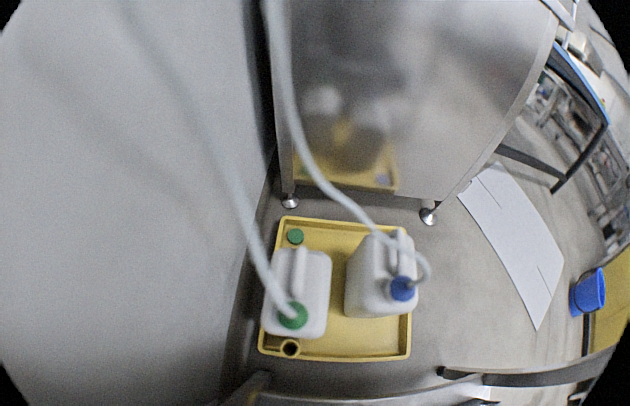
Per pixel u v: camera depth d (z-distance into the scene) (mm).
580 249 590
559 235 687
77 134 90
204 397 275
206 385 296
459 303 572
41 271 57
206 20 209
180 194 255
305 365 488
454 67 295
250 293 600
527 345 392
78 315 84
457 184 572
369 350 485
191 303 287
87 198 110
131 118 147
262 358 496
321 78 381
